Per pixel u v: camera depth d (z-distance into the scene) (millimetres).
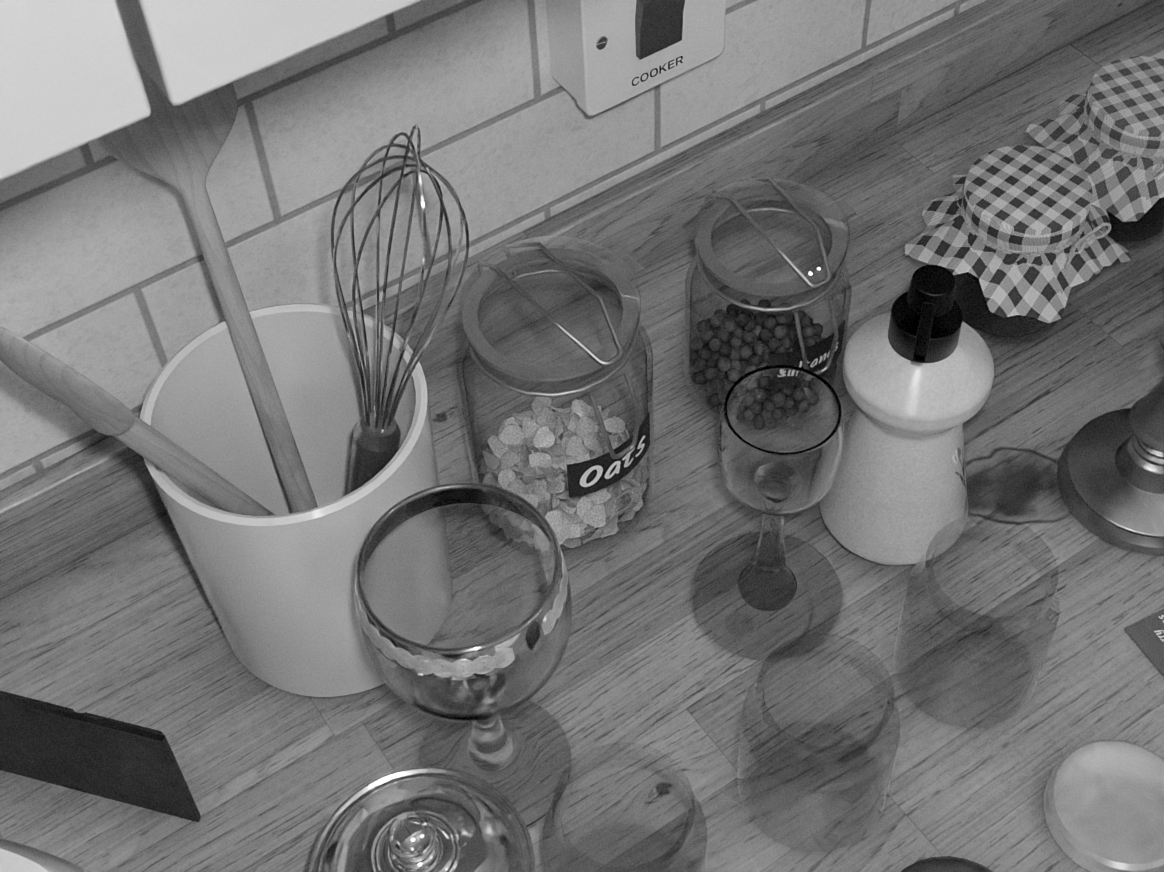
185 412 734
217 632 806
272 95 733
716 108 921
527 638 611
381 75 762
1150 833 708
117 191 718
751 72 918
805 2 906
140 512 839
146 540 842
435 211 844
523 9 787
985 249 856
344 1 301
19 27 267
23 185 688
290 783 753
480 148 832
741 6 877
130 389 801
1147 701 762
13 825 745
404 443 683
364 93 764
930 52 978
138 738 691
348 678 765
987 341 905
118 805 749
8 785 758
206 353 730
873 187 986
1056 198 846
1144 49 1056
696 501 844
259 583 697
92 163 701
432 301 864
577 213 895
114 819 745
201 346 725
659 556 824
